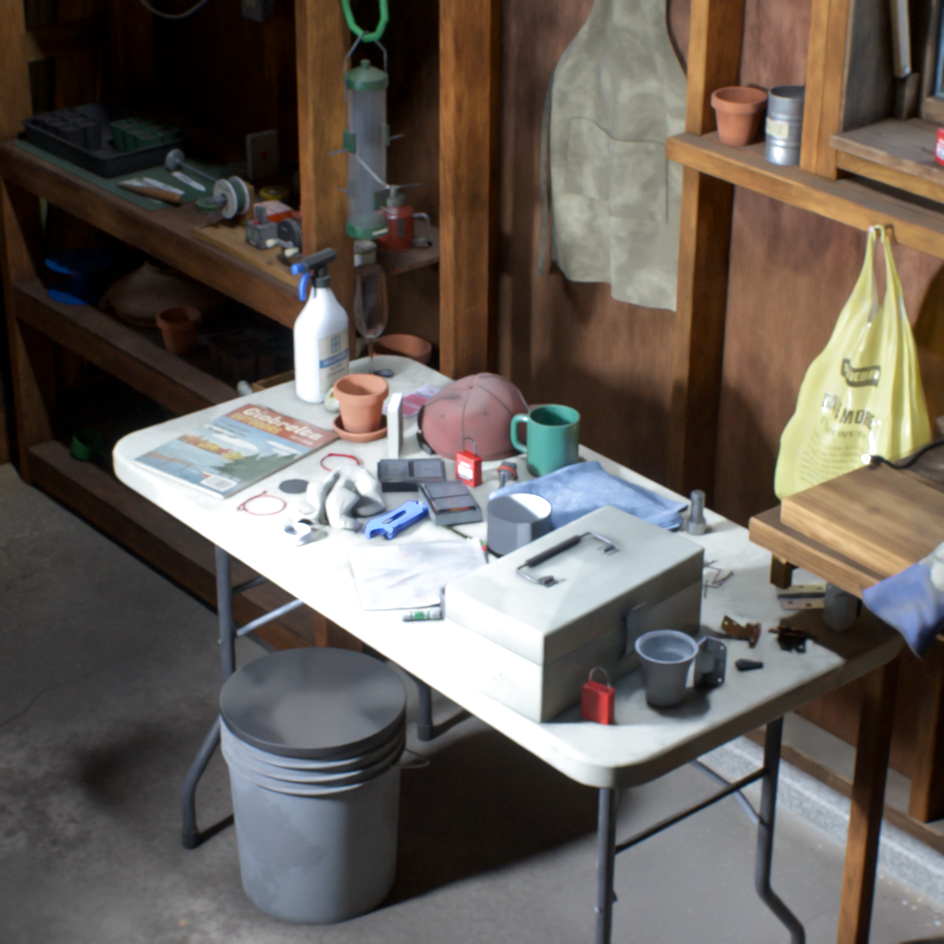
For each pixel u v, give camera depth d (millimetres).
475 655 2980
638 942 3693
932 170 3359
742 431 4014
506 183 4326
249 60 4890
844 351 3520
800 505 3054
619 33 3897
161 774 4116
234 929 3721
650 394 4179
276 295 4073
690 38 3700
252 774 3616
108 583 4735
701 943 3691
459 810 4019
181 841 3935
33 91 5202
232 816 4001
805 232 3750
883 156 3425
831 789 3976
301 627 4385
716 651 2995
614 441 4302
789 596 3217
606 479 3525
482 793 4065
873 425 3486
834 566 2999
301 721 3611
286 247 4038
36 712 4297
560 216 4147
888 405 3463
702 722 2939
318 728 3593
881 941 3697
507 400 3612
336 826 3634
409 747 4195
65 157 4626
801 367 3851
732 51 3728
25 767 4134
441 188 4116
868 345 3473
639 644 2969
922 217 3409
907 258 3593
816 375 3556
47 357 5024
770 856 3379
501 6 4185
